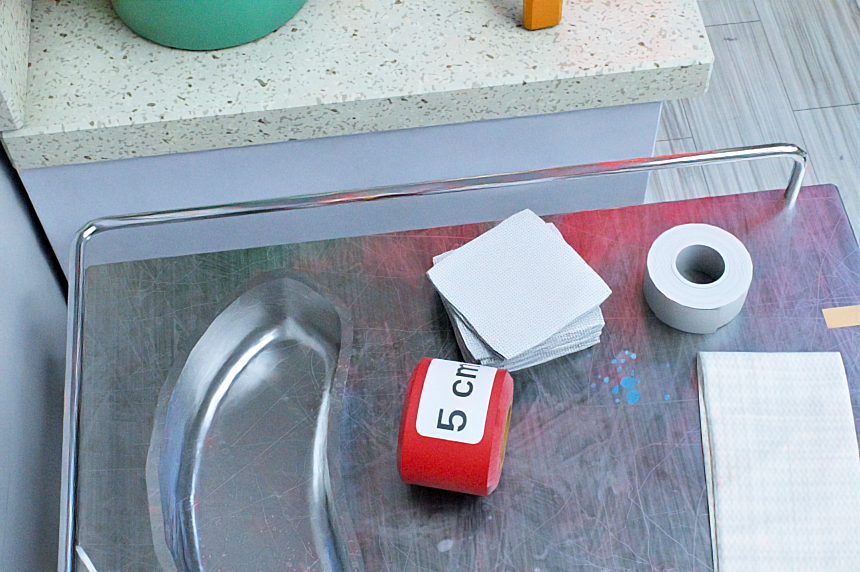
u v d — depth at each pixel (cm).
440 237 77.3
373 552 66.6
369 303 74.9
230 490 68.6
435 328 73.8
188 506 68.0
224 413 71.1
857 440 69.3
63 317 89.9
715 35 202.5
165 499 65.1
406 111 77.6
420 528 67.2
